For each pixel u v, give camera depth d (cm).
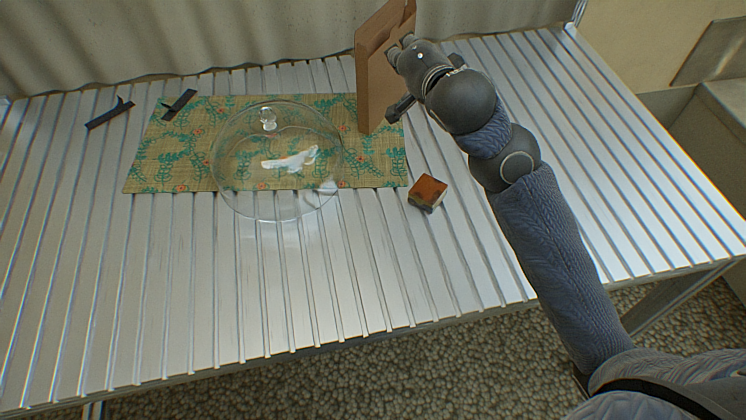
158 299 75.8
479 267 79.1
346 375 145.6
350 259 81.6
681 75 154.0
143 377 68.1
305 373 146.1
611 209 87.0
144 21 101.0
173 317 73.9
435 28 118.6
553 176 55.3
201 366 69.1
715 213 85.8
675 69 152.7
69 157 95.8
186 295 76.2
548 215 54.7
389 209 86.9
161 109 104.6
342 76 113.6
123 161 95.0
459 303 75.0
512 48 118.4
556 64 114.1
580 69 114.0
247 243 82.4
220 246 82.1
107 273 78.9
